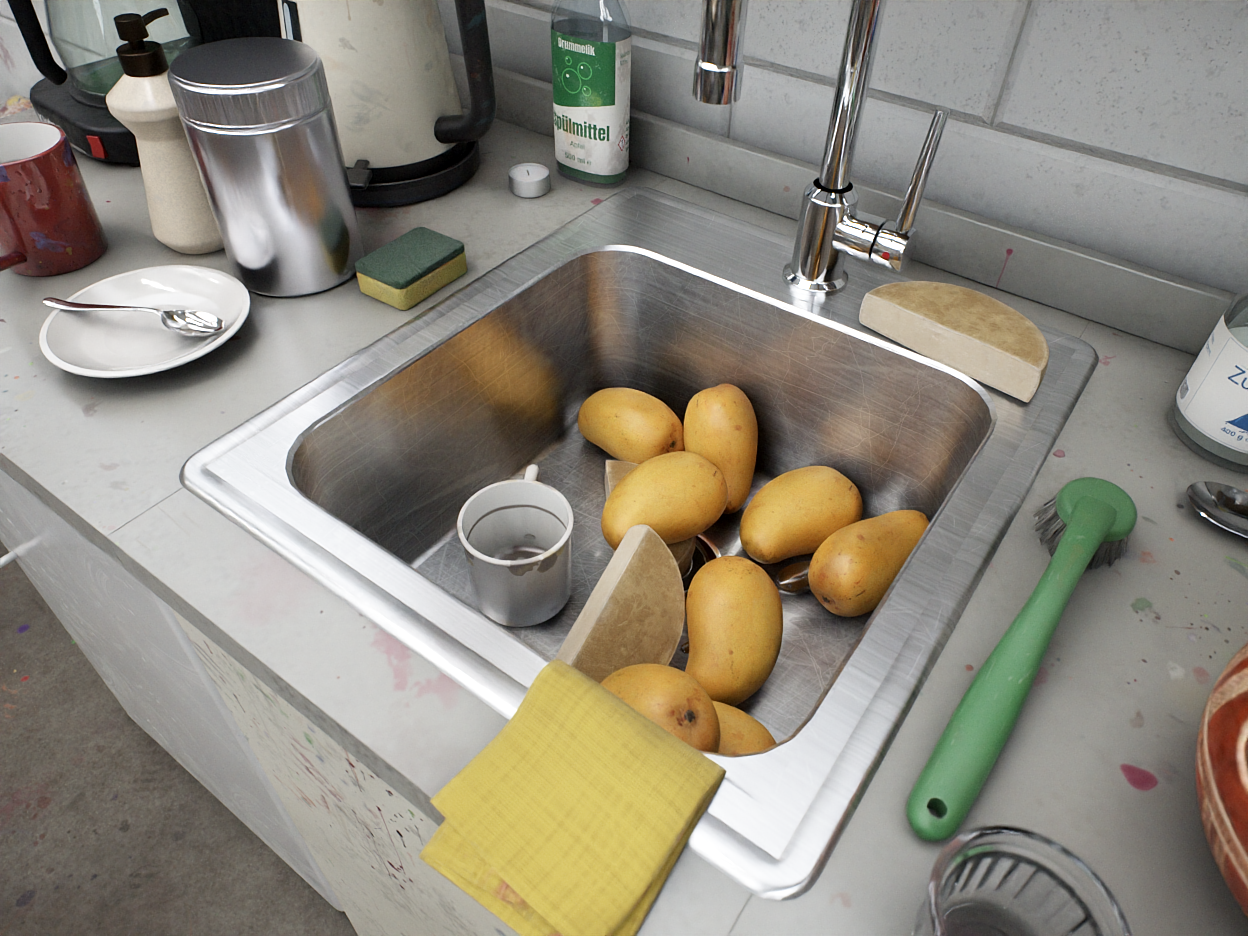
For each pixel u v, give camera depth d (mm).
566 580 660
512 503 678
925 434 665
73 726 1384
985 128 676
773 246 747
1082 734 420
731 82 440
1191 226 626
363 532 644
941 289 652
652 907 359
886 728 416
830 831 379
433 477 687
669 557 625
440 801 381
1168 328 648
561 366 777
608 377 823
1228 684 342
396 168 775
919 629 459
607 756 383
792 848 374
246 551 491
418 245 689
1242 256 618
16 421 566
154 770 1334
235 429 560
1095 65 606
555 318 742
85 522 509
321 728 445
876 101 714
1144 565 499
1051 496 538
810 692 627
